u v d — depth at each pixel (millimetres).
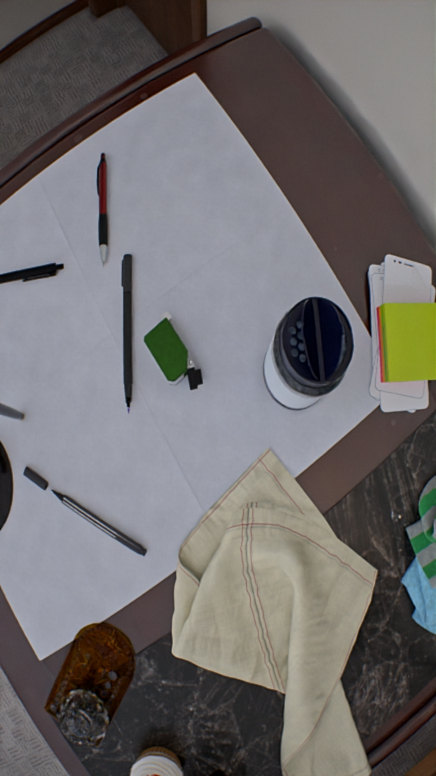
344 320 396
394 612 474
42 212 548
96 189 552
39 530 491
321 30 541
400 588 478
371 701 457
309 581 455
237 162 557
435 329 483
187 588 470
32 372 517
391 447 505
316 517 490
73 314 527
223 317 526
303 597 445
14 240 543
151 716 456
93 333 524
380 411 511
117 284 532
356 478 501
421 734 1120
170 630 476
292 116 570
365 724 452
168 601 481
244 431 508
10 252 540
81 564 486
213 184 552
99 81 1450
